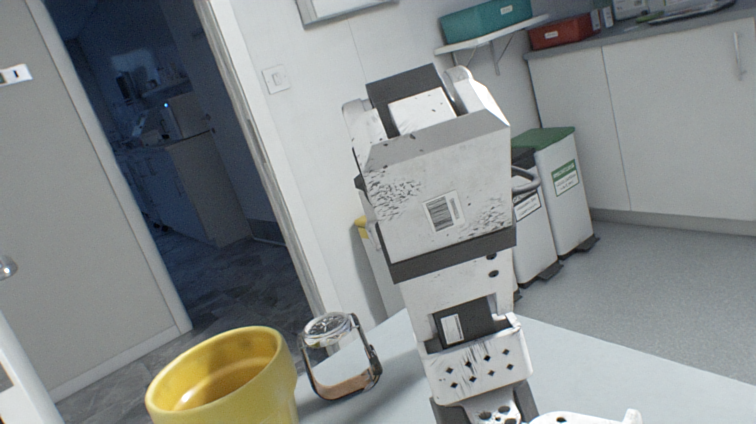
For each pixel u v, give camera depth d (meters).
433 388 0.285
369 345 0.481
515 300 2.249
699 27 2.016
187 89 4.873
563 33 2.495
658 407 0.365
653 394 0.377
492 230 0.228
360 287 2.263
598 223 2.787
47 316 2.713
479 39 2.162
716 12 1.999
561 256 2.525
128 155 5.821
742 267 2.059
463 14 2.228
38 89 2.623
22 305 2.652
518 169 0.279
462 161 0.192
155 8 4.661
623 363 0.415
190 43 3.779
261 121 1.960
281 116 2.016
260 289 3.360
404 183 0.193
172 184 4.579
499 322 0.294
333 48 2.114
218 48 1.912
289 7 2.002
